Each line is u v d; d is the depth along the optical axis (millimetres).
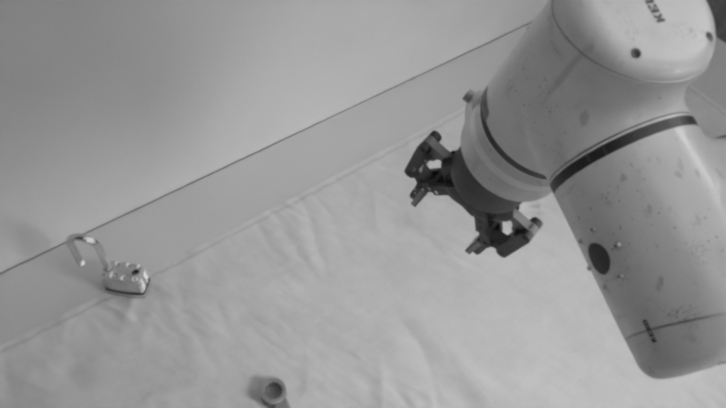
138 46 784
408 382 846
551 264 968
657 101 399
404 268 946
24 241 885
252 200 1000
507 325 904
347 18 972
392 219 996
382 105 1138
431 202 1020
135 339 854
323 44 979
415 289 927
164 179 969
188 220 970
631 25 384
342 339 874
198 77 874
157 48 802
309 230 973
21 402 797
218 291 904
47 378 816
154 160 930
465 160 547
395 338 881
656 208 389
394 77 1148
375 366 855
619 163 401
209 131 958
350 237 971
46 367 824
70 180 861
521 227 624
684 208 386
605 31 378
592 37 380
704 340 371
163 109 875
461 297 924
